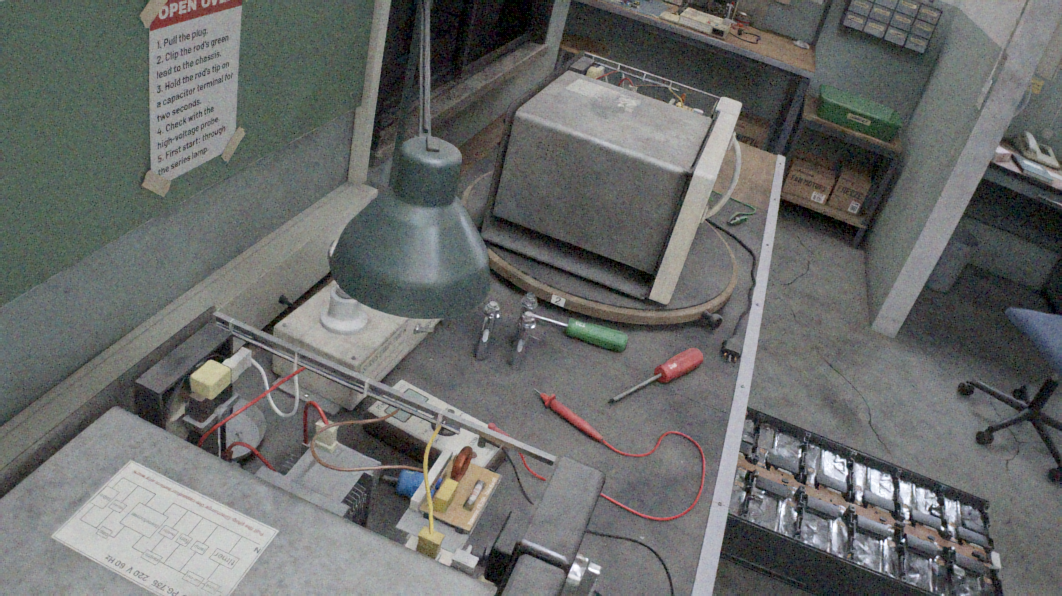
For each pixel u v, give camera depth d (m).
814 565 2.049
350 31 1.117
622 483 1.041
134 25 0.712
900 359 3.258
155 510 0.534
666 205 1.252
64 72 0.652
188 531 0.527
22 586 0.460
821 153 4.349
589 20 4.437
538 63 2.219
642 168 1.236
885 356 3.250
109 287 0.843
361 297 0.698
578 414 1.137
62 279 0.766
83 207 0.739
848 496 2.251
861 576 2.013
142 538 0.513
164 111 0.801
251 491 0.570
